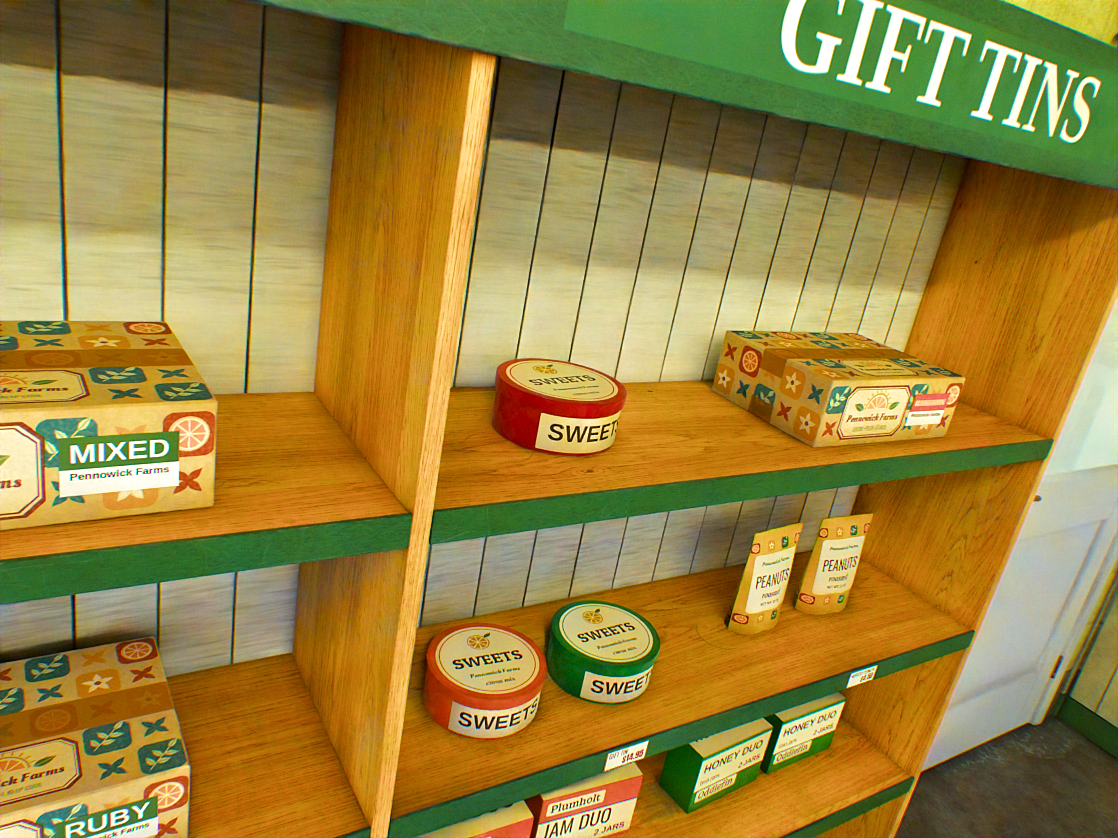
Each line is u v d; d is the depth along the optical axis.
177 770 0.843
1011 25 0.968
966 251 1.575
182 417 0.709
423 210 0.755
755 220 1.344
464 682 1.093
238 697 1.093
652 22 0.722
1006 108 1.021
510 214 1.109
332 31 0.911
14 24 0.768
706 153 1.241
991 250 1.535
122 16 0.808
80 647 1.028
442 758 1.057
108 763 0.834
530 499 0.877
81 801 0.798
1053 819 2.545
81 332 0.814
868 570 1.753
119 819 0.828
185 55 0.848
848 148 1.391
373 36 0.839
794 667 1.379
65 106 0.812
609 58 0.715
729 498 1.046
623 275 1.247
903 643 1.509
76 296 0.879
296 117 0.925
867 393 1.211
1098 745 2.929
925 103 0.942
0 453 0.642
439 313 0.737
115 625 1.041
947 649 1.557
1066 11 1.565
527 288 1.171
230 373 0.995
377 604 0.895
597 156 1.145
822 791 1.632
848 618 1.556
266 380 1.022
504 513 0.862
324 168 0.962
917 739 1.704
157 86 0.845
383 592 0.878
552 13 0.673
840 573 1.542
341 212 0.941
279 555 0.743
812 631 1.492
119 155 0.851
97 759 0.837
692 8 0.738
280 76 0.901
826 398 1.171
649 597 1.500
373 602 0.905
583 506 0.918
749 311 1.417
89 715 0.887
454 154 0.698
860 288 1.547
